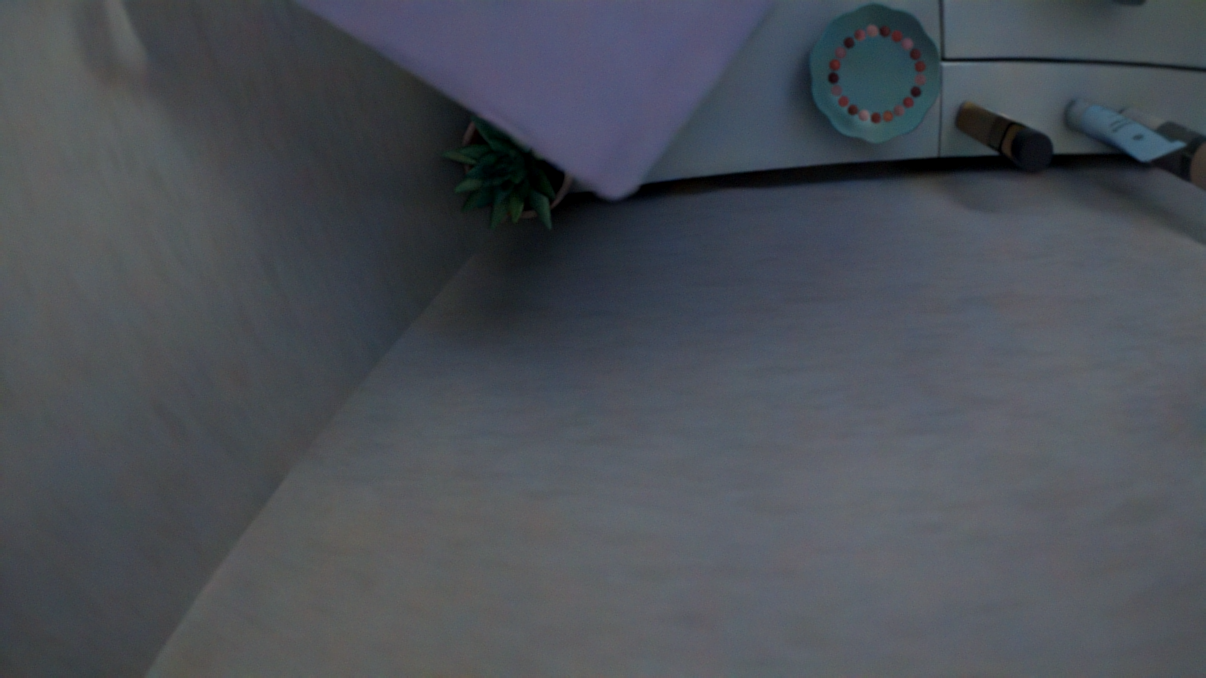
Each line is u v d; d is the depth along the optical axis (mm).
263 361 204
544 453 194
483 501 178
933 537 123
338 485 198
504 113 125
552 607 135
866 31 291
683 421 193
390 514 179
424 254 337
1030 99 282
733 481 162
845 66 309
